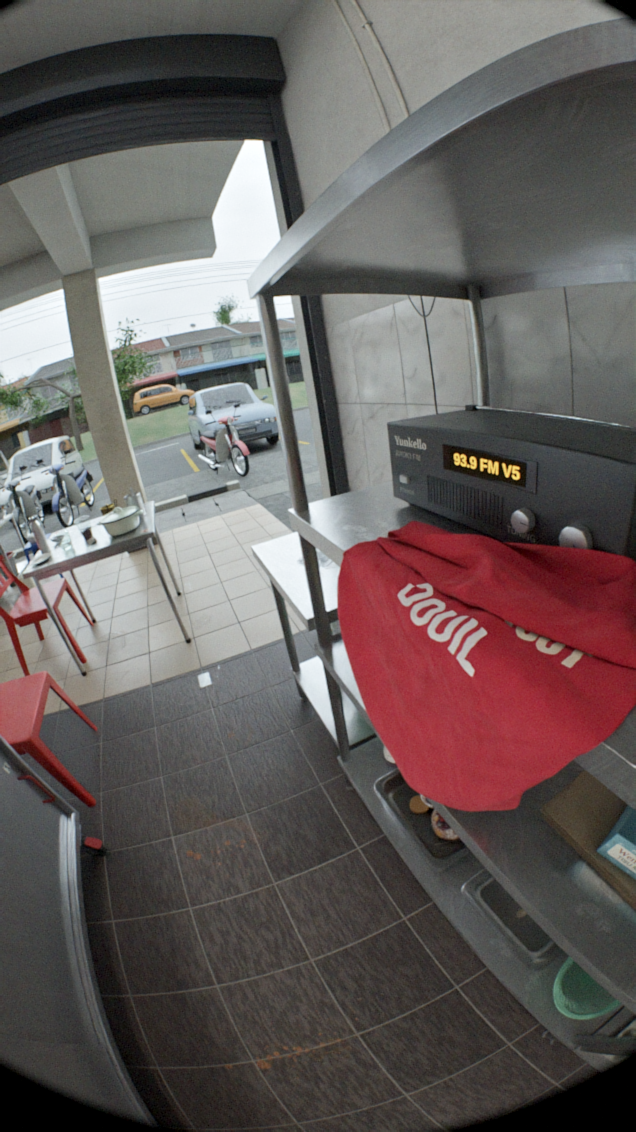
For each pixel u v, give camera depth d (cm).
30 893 45.1
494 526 44.1
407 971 48.5
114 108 66.1
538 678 24.0
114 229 245.3
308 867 86.9
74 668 195.5
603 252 34.4
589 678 22.6
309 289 58.5
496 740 26.8
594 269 42.4
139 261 277.5
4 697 113.3
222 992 45.0
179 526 415.6
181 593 267.1
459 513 49.9
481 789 27.2
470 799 28.4
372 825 98.3
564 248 37.1
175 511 477.6
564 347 57.9
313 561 73.9
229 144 162.3
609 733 17.6
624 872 21.6
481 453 42.2
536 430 40.0
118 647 212.9
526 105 7.8
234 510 435.4
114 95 59.8
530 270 52.1
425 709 36.8
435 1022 29.7
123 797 114.2
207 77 66.1
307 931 65.7
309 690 138.8
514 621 29.7
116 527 178.3
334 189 24.9
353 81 57.1
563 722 20.3
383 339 112.9
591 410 57.7
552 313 56.8
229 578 279.1
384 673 45.2
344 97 65.2
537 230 32.6
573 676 23.4
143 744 141.1
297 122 92.0
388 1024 32.3
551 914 22.2
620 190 16.0
